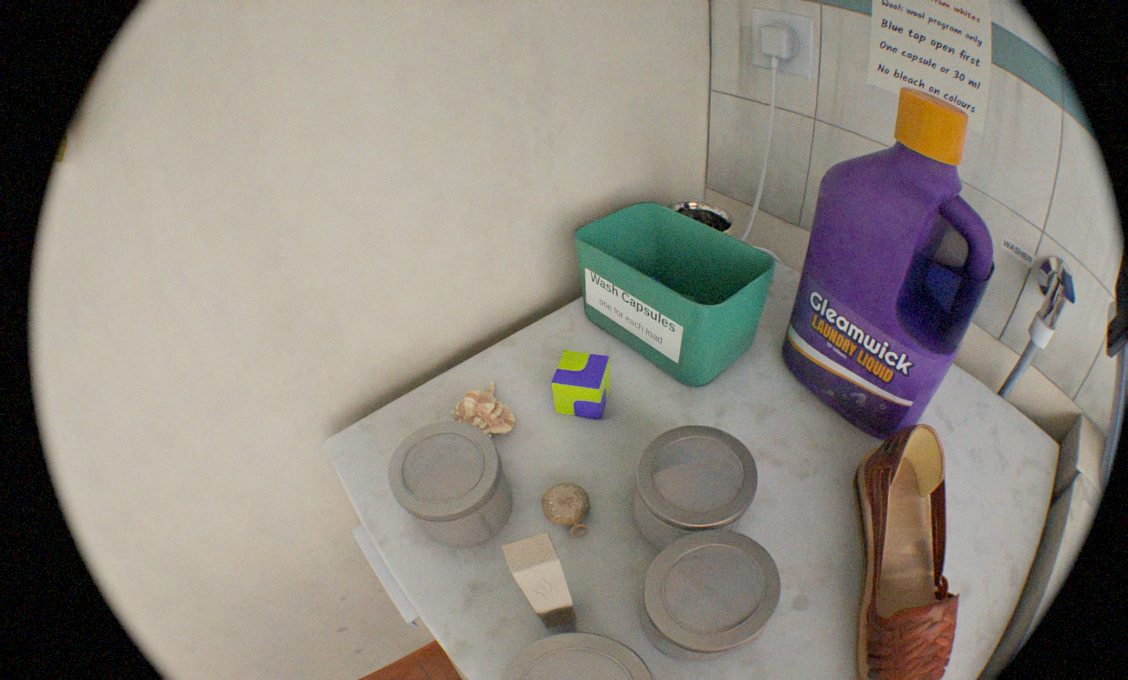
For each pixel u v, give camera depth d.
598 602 0.279
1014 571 0.206
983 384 0.380
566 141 0.474
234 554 0.411
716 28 0.500
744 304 0.382
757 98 0.518
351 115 0.318
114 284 0.222
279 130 0.282
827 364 0.372
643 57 0.475
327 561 0.530
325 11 0.251
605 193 0.549
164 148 0.215
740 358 0.448
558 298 0.587
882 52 0.351
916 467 0.304
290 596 0.507
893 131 0.396
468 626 0.266
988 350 0.403
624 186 0.564
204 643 0.401
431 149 0.383
